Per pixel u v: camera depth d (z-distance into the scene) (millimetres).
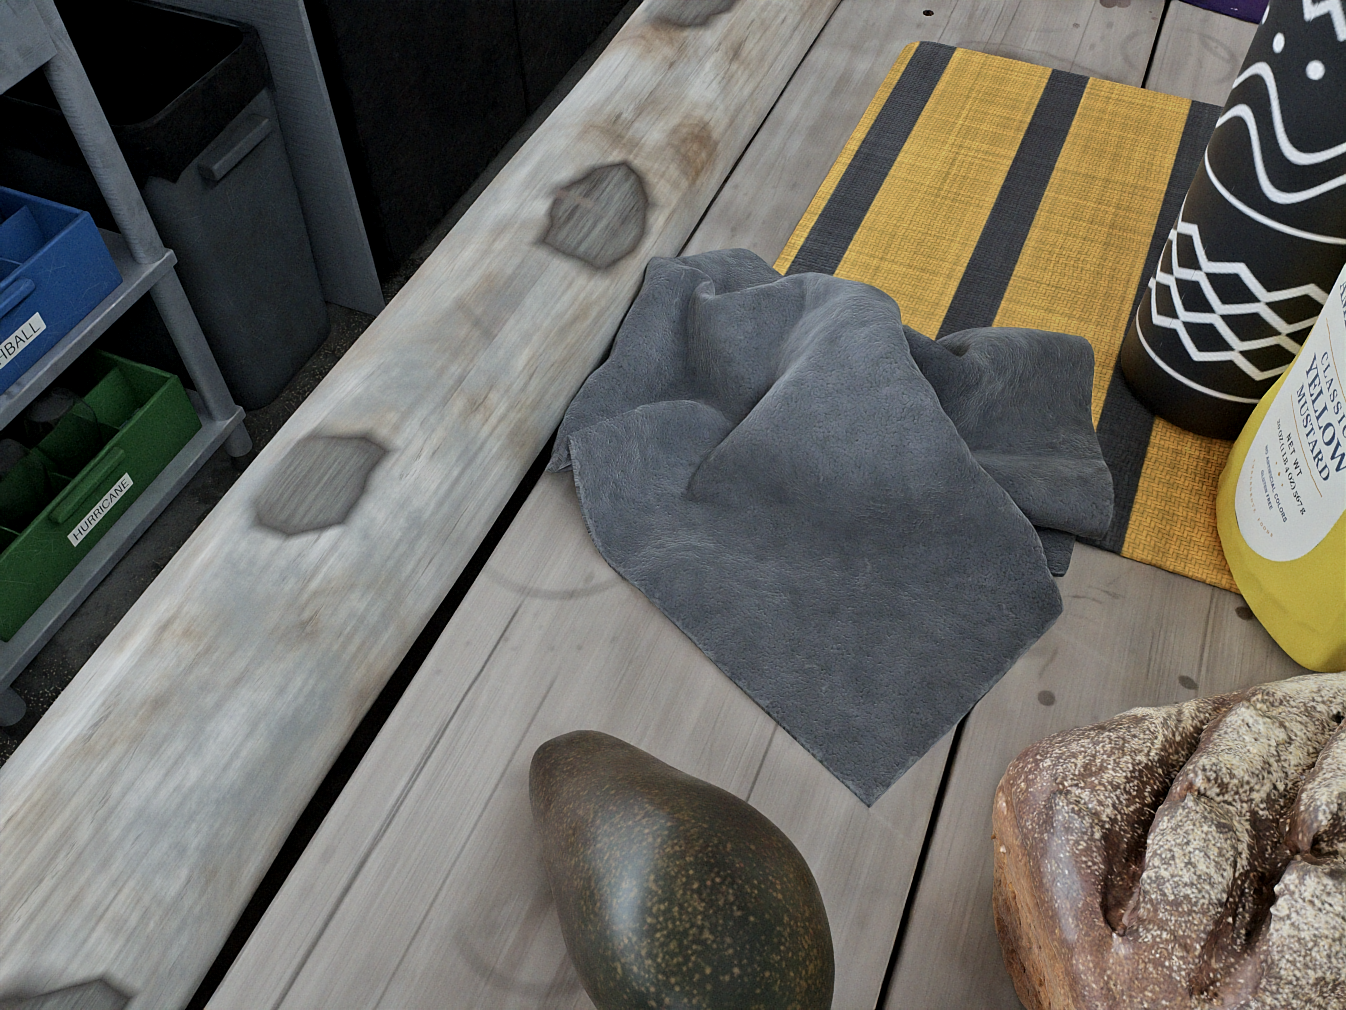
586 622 377
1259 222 354
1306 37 316
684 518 401
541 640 373
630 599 383
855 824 334
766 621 372
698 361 428
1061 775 253
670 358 432
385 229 1743
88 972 269
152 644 311
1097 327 461
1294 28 319
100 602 1502
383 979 307
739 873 254
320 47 1516
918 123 549
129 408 1540
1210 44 598
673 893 250
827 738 348
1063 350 421
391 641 351
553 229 417
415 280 413
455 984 306
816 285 415
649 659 368
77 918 271
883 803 338
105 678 307
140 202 1285
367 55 1565
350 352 392
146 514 1455
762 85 522
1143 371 425
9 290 1164
